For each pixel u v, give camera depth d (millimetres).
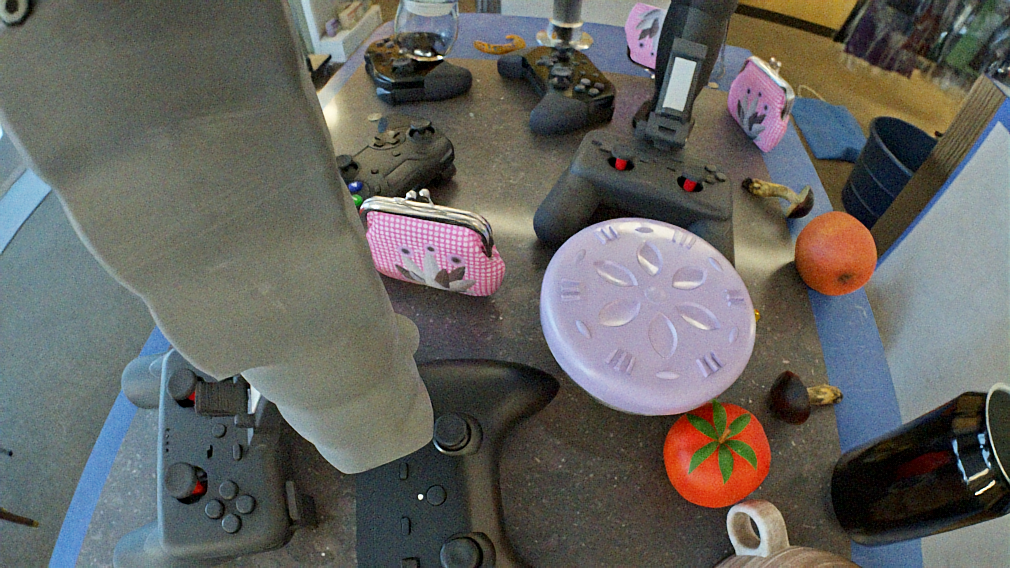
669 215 306
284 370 82
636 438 243
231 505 179
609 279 228
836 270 264
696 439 203
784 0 2871
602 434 245
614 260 234
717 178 310
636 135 335
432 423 131
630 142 339
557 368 271
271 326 71
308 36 2311
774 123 371
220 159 51
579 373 203
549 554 206
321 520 216
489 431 210
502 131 417
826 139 1914
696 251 237
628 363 198
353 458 116
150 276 56
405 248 267
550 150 399
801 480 220
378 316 84
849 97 2328
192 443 195
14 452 1016
